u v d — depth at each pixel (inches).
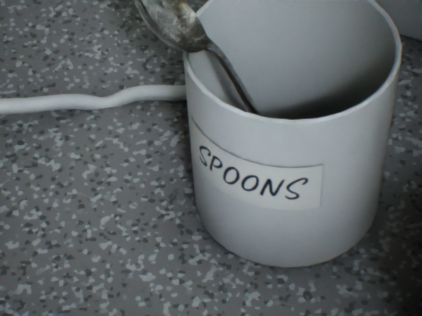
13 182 20.59
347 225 18.62
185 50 17.17
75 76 22.28
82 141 21.16
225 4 18.63
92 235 19.72
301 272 19.01
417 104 21.35
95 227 19.83
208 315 18.55
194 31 17.74
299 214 18.03
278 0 18.96
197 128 17.87
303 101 20.42
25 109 21.11
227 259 19.25
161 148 20.95
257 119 16.66
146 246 19.51
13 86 22.18
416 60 22.10
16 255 19.52
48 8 23.62
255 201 17.95
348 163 17.48
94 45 22.83
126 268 19.23
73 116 21.58
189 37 17.69
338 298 18.64
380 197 19.96
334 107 20.17
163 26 17.51
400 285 18.75
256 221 18.32
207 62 19.02
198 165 18.54
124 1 23.65
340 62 19.44
